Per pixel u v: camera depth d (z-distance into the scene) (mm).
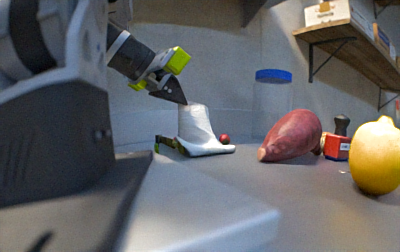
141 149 386
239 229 76
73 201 77
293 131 225
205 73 513
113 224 62
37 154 69
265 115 647
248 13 424
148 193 107
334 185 177
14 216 65
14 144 62
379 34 436
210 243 71
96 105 95
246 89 593
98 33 79
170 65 185
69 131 73
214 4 398
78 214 65
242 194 104
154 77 227
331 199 144
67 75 64
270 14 473
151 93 266
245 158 274
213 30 448
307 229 105
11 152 64
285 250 89
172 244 65
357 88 827
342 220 114
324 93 743
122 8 157
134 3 314
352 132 960
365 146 132
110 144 126
